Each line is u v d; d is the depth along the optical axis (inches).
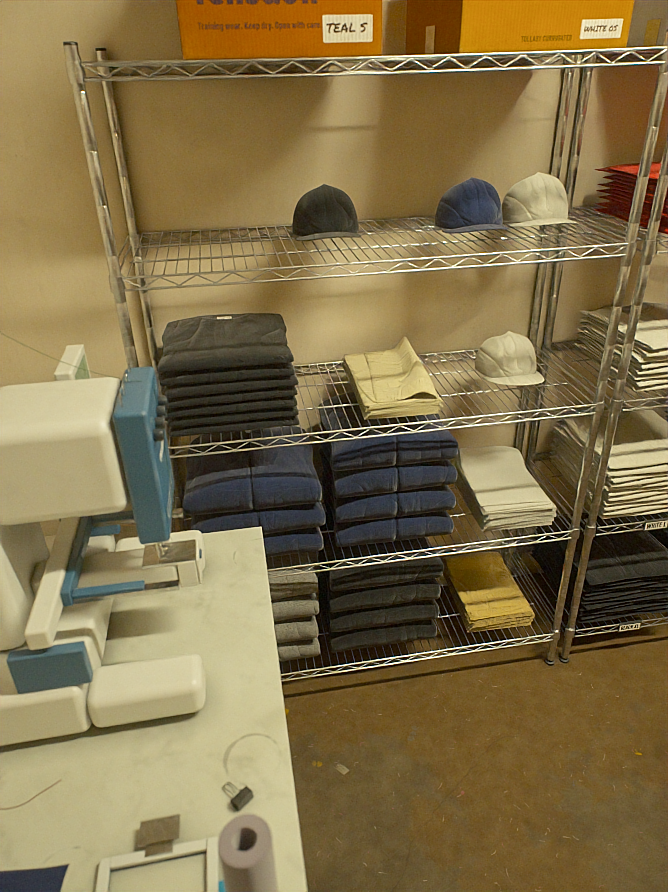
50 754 46.00
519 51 55.99
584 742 79.86
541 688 86.76
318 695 86.48
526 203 68.15
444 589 103.39
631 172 68.31
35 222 69.27
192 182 69.94
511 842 69.92
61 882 38.81
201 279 74.90
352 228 66.13
